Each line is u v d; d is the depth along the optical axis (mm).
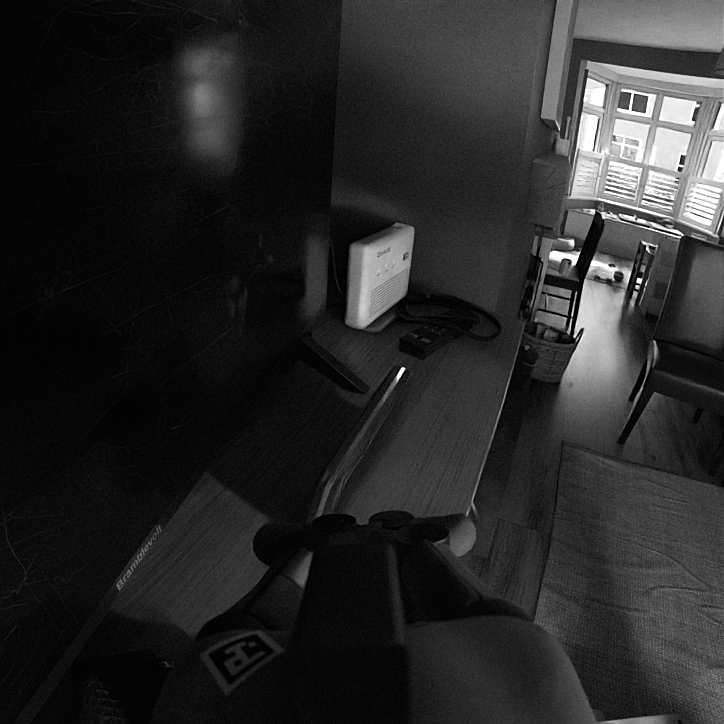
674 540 1513
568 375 2600
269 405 592
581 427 2156
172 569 369
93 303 222
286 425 559
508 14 647
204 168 299
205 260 330
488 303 908
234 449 514
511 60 684
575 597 1323
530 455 1960
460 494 474
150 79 218
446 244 892
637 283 4095
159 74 224
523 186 901
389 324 824
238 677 70
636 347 3024
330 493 356
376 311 792
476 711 60
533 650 73
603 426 2170
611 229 5316
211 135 297
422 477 494
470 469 508
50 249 184
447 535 138
